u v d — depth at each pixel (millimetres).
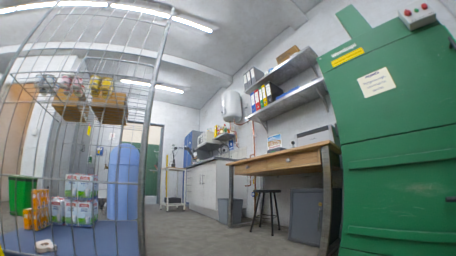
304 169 1047
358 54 427
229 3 1154
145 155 532
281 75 1462
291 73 1391
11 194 894
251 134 2189
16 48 823
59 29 1023
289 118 1559
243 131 2368
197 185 2567
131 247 596
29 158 1238
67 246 457
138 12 1208
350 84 518
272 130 1810
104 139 3006
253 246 1037
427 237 176
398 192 337
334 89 613
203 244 1104
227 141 2797
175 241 1144
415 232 231
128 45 1765
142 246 494
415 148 264
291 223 1104
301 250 862
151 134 9130
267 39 1667
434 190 183
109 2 929
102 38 1491
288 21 1164
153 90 557
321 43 1016
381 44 290
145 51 1919
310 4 900
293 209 1106
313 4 884
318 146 765
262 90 1585
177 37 1739
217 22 1470
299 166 924
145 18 1327
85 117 890
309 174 1329
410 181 288
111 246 568
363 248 448
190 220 1962
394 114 337
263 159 1249
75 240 538
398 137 335
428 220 192
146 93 3261
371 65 381
